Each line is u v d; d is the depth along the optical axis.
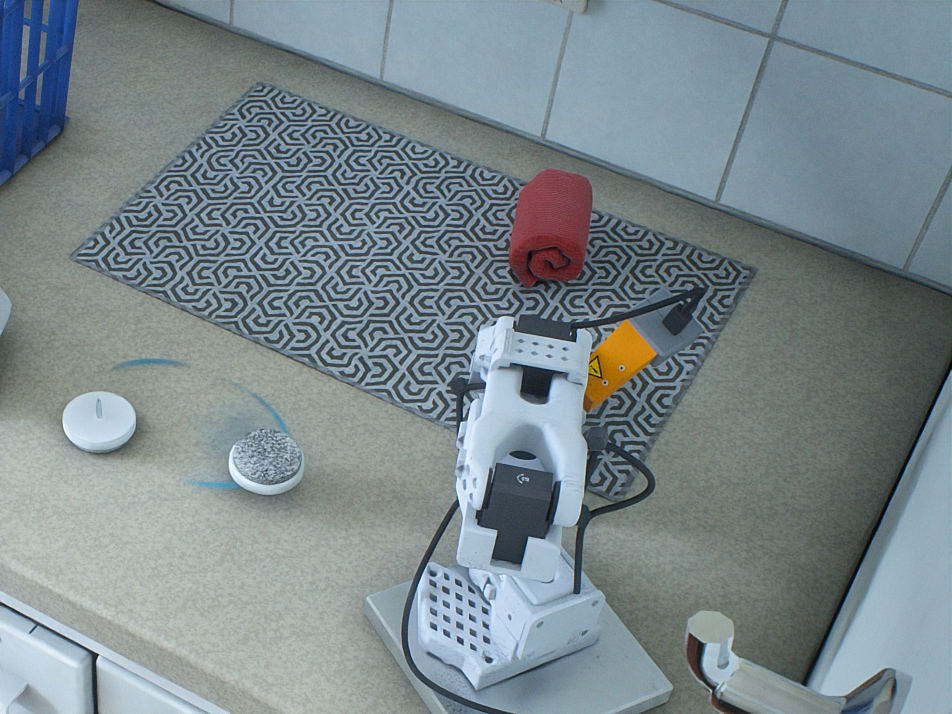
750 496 1.061
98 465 1.063
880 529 1.008
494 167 1.293
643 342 0.931
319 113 1.334
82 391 1.109
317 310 1.170
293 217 1.241
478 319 1.169
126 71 1.369
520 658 0.903
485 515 0.798
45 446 1.073
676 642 0.979
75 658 1.062
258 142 1.304
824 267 1.221
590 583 0.897
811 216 1.228
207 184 1.266
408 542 1.026
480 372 0.923
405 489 1.056
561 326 0.891
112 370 1.124
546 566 0.801
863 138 1.164
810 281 1.209
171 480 1.056
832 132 1.174
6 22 1.281
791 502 1.058
